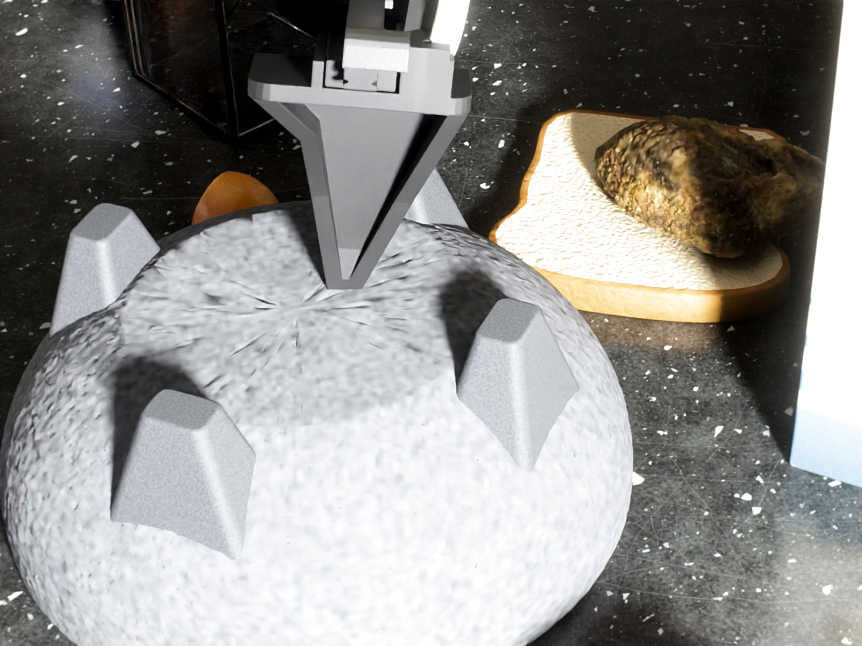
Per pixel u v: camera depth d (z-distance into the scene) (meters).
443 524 0.498
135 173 0.726
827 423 0.560
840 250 0.518
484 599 0.504
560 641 0.526
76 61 0.799
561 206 0.674
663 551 0.553
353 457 0.498
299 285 0.551
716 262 0.644
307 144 0.506
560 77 0.771
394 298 0.544
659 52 0.784
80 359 0.539
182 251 0.567
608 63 0.778
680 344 0.630
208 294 0.549
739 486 0.574
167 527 0.497
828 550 0.550
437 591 0.497
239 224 0.577
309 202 0.593
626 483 0.554
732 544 0.554
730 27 0.800
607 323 0.640
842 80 0.484
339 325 0.535
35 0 0.846
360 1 0.493
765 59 0.777
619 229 0.662
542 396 0.517
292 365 0.521
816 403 0.557
